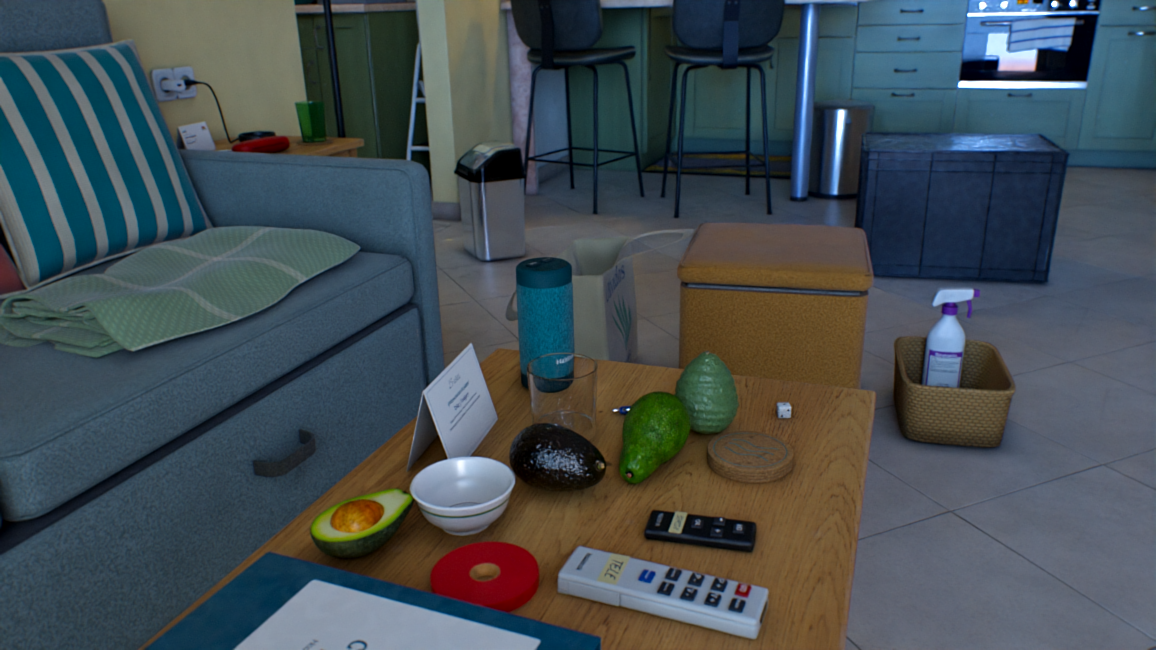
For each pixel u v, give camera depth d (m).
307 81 4.460
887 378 2.265
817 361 1.902
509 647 0.671
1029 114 4.744
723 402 1.051
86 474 1.186
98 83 1.813
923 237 2.979
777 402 1.165
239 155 2.031
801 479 0.981
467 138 3.966
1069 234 3.517
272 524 1.550
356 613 0.713
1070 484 1.769
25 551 1.118
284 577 0.760
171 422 1.313
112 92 1.833
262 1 2.696
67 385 1.264
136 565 1.281
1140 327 2.559
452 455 1.008
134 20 2.280
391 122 4.513
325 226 1.980
